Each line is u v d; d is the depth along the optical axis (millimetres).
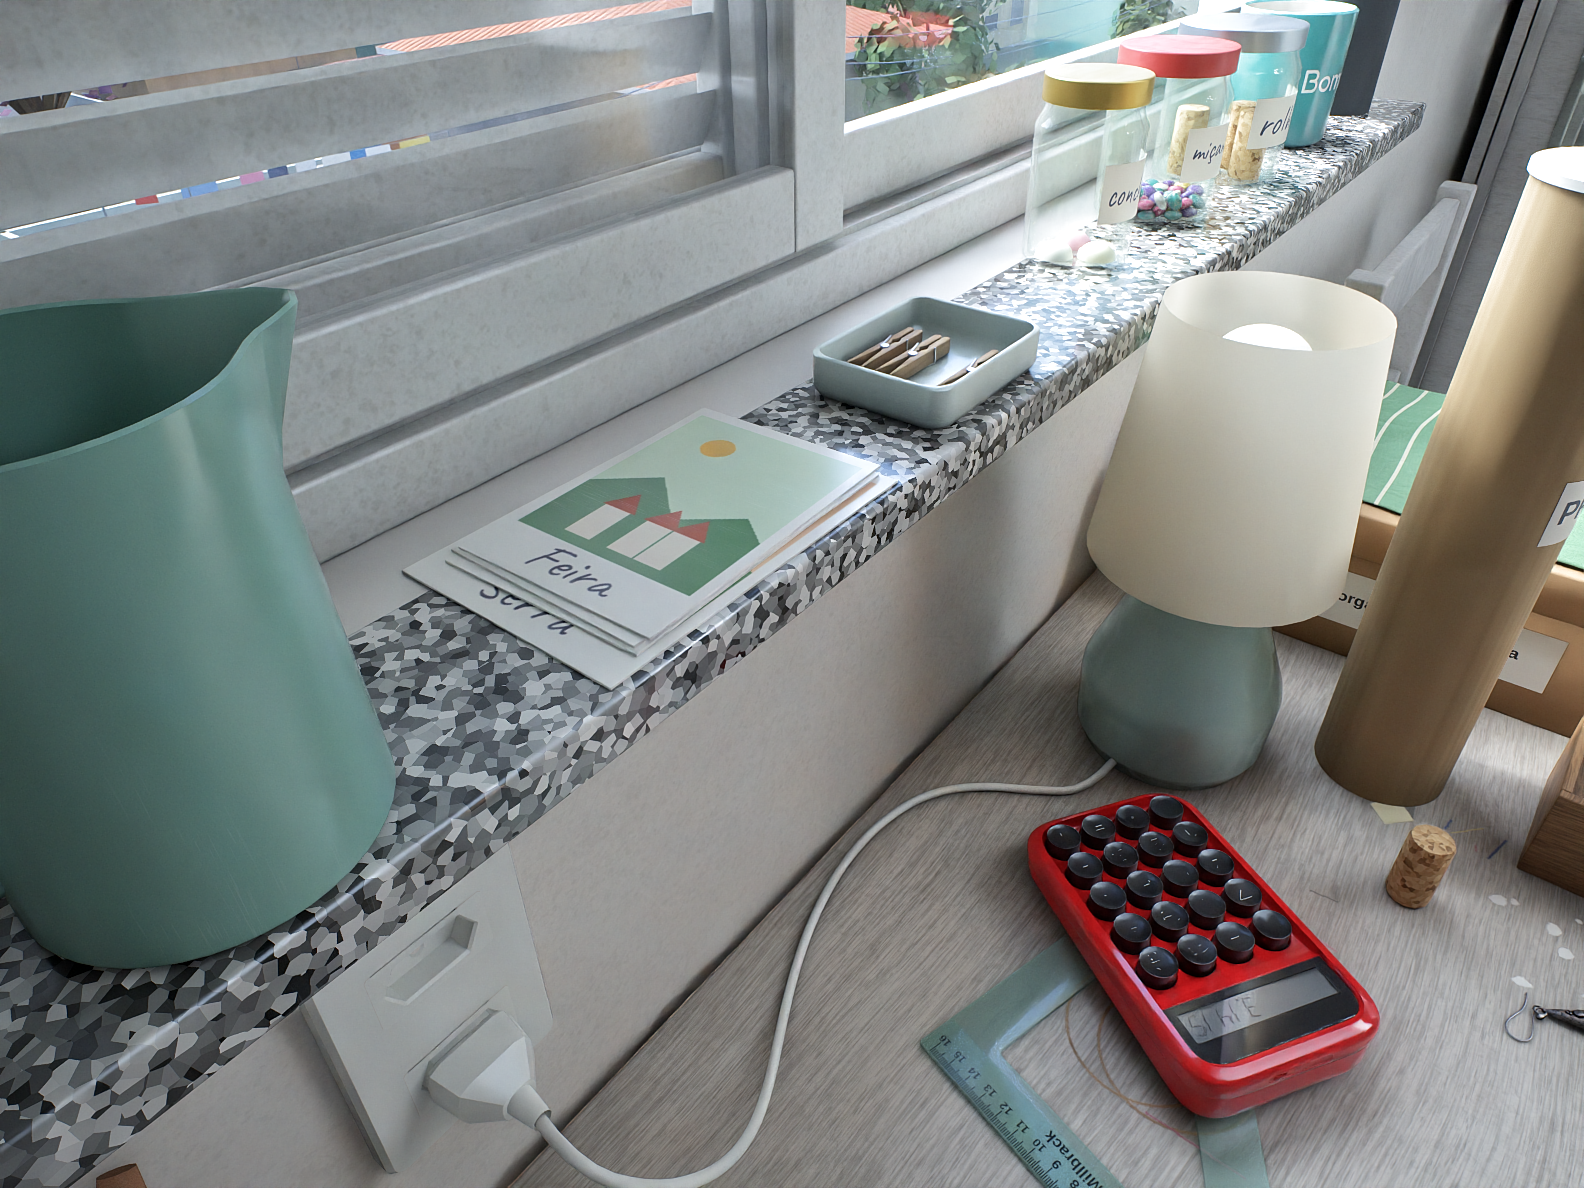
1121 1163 447
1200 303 552
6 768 194
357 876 250
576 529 365
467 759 281
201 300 228
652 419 445
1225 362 475
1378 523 658
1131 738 606
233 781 214
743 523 367
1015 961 528
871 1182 442
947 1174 444
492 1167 445
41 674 184
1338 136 841
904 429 434
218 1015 227
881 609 554
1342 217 1103
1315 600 528
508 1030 377
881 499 389
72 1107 207
